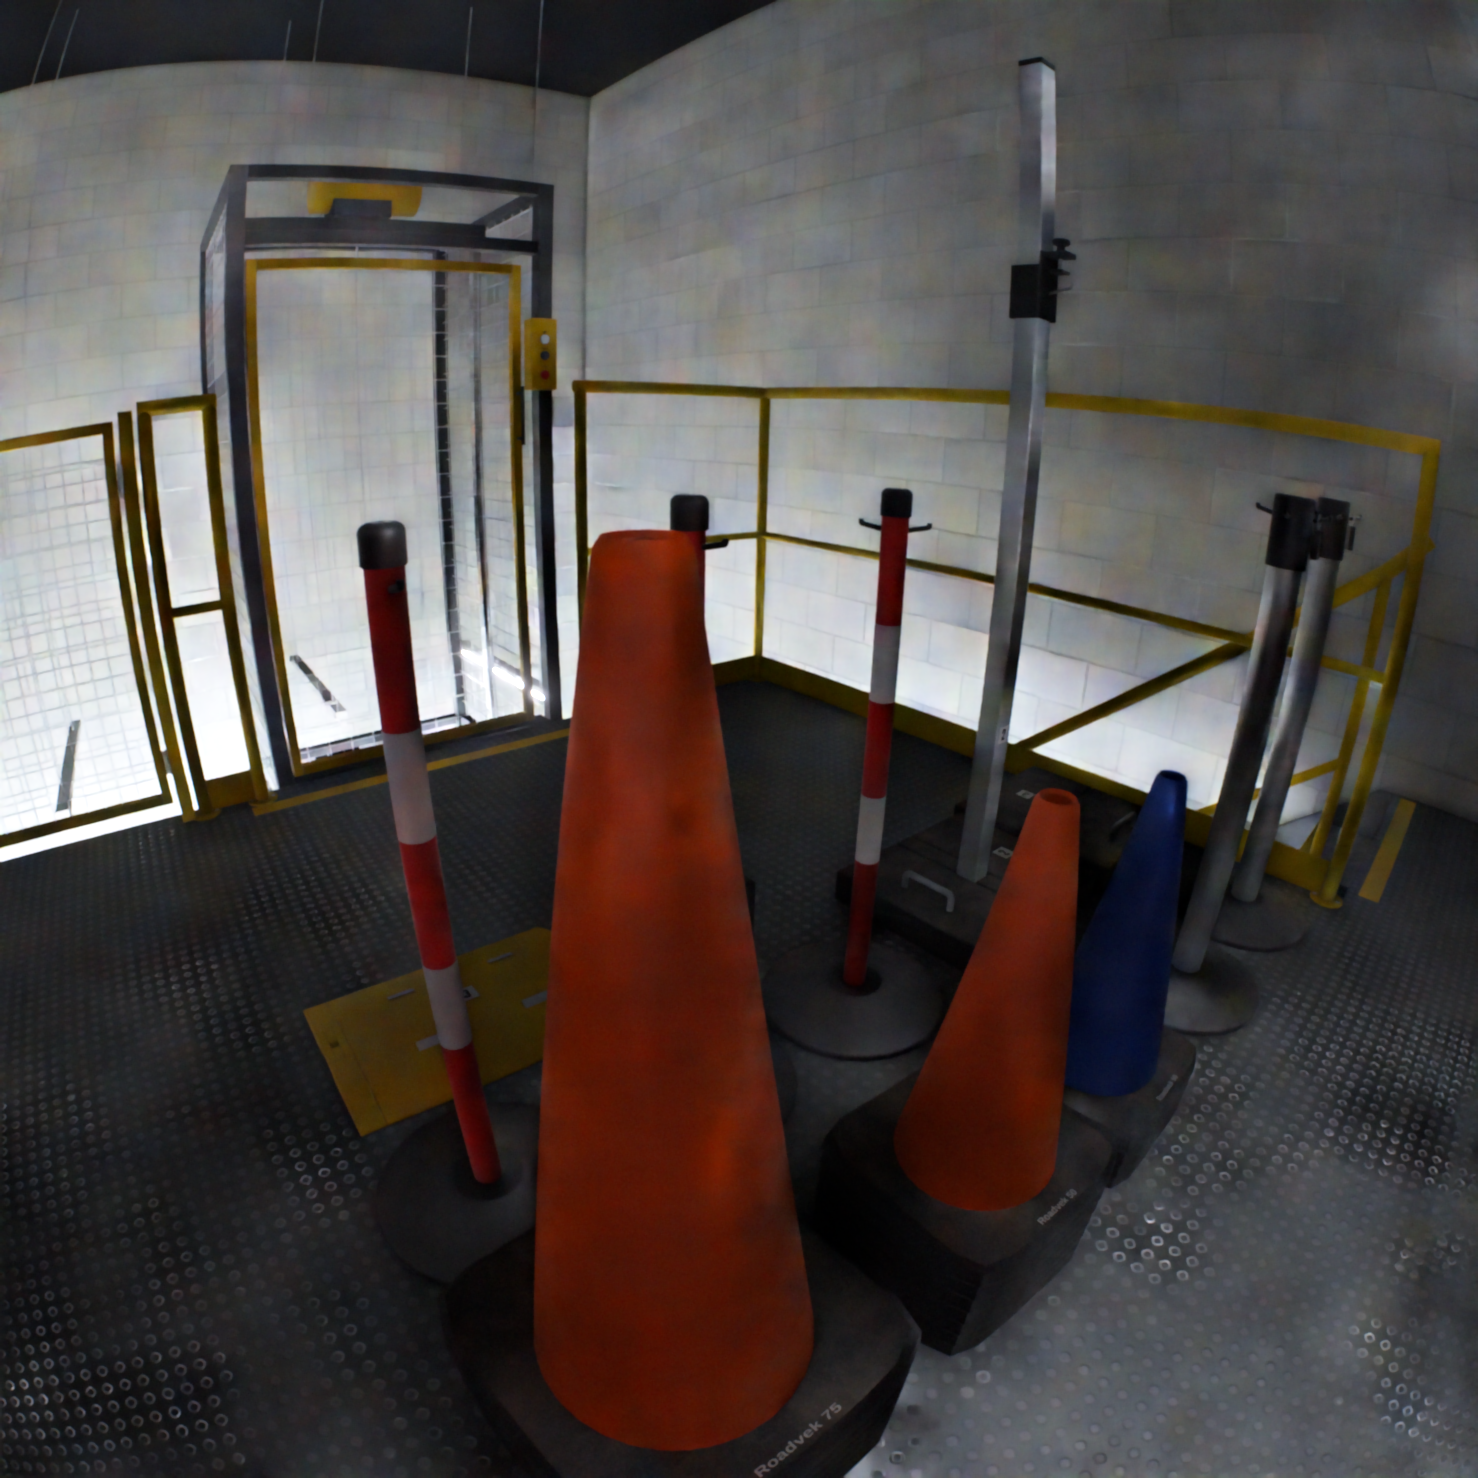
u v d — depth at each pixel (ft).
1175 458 8.790
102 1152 3.061
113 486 5.263
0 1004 3.845
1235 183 7.172
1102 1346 2.551
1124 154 8.049
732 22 12.059
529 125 15.198
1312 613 4.655
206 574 14.111
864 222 11.322
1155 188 7.922
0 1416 1.367
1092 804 6.762
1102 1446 2.122
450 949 2.788
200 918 5.087
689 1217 1.548
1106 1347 2.544
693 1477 1.670
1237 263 7.503
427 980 2.802
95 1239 2.573
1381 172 5.820
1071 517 10.079
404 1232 2.980
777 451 13.986
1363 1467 1.611
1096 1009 3.443
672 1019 1.434
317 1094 3.745
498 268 7.079
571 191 16.422
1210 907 4.485
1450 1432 1.516
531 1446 1.726
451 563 10.771
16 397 10.546
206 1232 2.811
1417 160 5.424
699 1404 1.708
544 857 6.223
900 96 10.128
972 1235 2.522
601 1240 1.576
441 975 2.781
